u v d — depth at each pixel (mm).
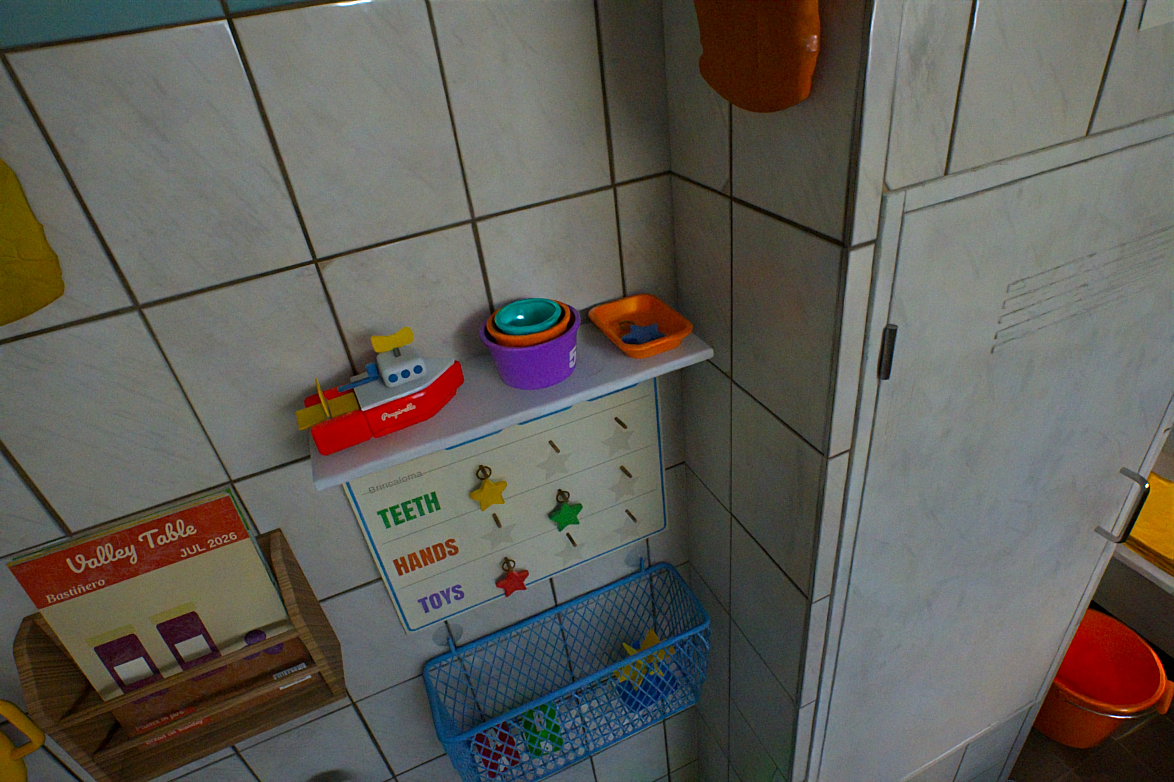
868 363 556
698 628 907
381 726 952
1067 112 516
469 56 585
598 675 866
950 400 630
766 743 974
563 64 620
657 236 749
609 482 883
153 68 501
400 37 556
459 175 631
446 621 905
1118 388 753
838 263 510
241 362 632
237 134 543
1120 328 692
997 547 823
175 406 626
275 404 665
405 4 546
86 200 523
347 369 678
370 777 996
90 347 573
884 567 731
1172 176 602
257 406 658
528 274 708
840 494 638
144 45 493
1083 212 576
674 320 705
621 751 1247
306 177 579
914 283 532
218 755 856
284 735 885
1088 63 501
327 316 644
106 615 667
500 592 900
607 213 710
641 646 1013
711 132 618
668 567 1006
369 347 676
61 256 534
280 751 896
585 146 666
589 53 624
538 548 889
